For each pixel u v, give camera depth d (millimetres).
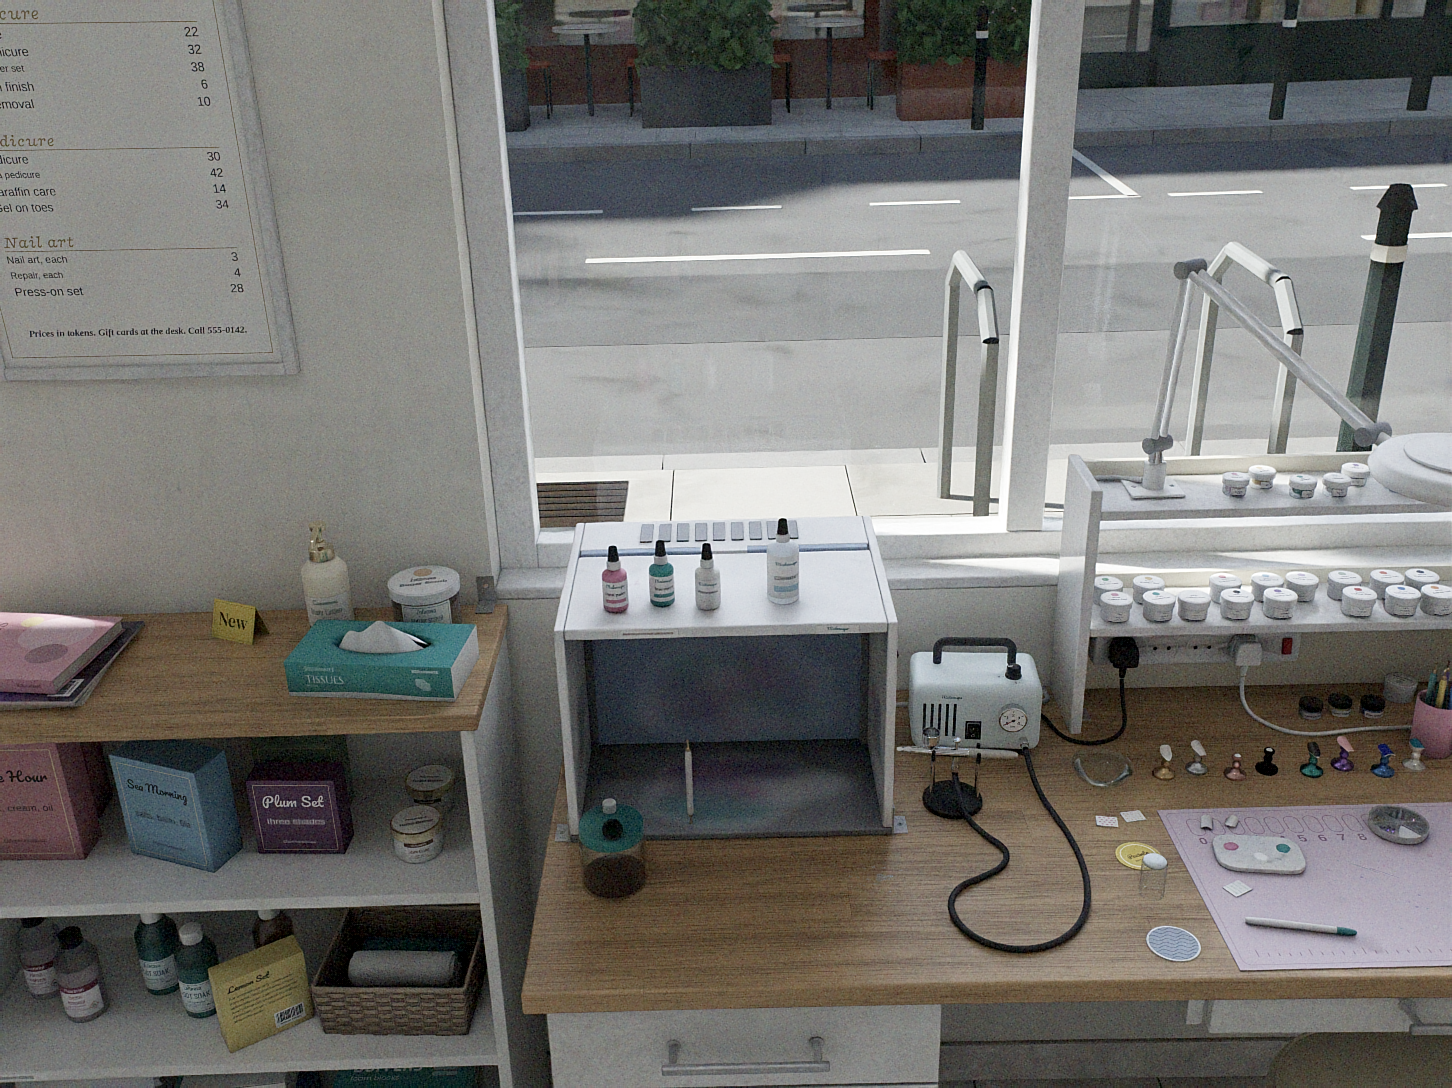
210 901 1875
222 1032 2023
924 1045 1591
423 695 1773
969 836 1759
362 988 1989
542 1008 1536
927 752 1794
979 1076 2393
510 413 1983
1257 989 1529
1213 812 1791
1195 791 1835
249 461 1936
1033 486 2036
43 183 1769
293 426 1915
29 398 1897
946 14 11694
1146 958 1555
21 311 1836
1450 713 1860
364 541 1986
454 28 1774
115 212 1784
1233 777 1853
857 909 1639
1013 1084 2387
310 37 1711
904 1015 1573
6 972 2145
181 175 1765
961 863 1711
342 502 1962
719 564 1791
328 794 1916
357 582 2013
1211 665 2056
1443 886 1654
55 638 1878
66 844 1952
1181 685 2070
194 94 1726
